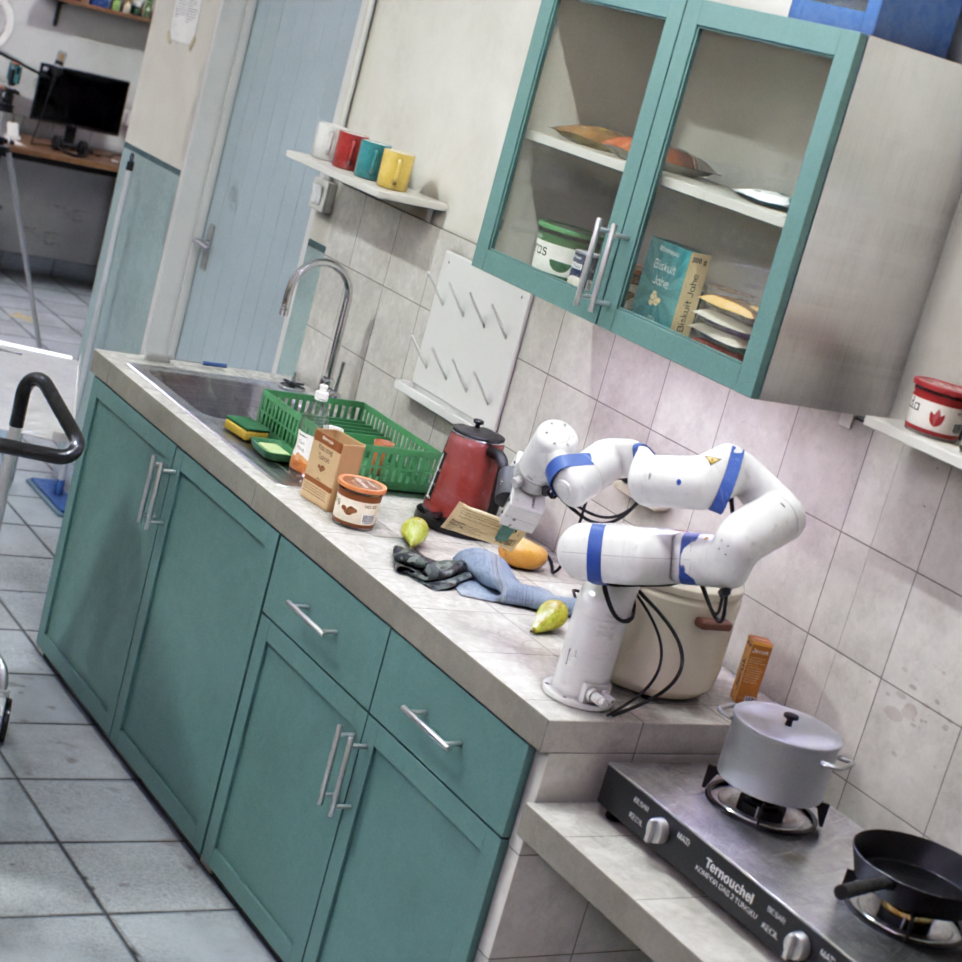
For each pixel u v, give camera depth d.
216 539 4.155
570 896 3.208
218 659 4.092
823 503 3.401
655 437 3.823
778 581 3.480
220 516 4.148
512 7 4.429
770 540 2.872
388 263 4.791
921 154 3.124
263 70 5.766
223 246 5.887
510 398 4.274
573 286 3.566
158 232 6.055
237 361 5.727
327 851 3.606
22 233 7.889
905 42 3.116
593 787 3.148
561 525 4.065
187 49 6.000
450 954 3.237
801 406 3.179
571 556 3.051
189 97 5.951
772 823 3.006
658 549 2.969
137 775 4.438
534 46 3.746
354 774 3.548
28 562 5.686
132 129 6.322
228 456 4.136
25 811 4.107
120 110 9.949
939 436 3.068
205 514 4.213
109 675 4.583
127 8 9.852
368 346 4.837
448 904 3.256
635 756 3.173
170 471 4.340
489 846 3.156
